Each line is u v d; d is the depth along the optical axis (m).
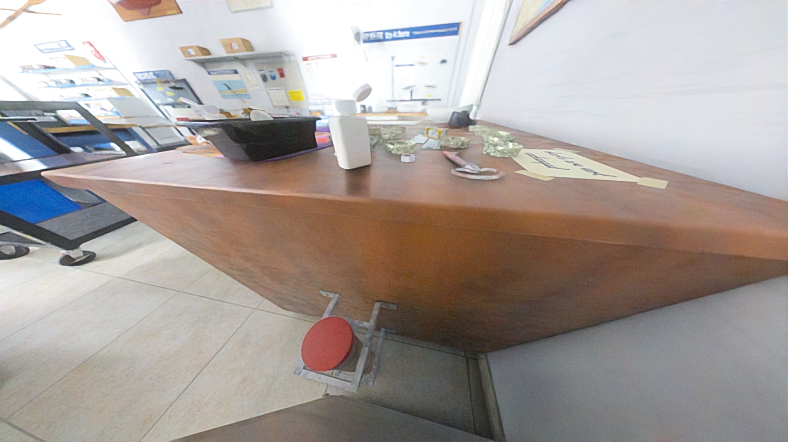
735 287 0.150
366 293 0.354
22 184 1.315
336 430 0.220
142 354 0.643
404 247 0.205
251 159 0.247
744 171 0.162
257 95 3.042
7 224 0.813
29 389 0.566
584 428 0.262
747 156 0.162
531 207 0.131
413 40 2.158
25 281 0.931
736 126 0.170
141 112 3.495
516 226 0.136
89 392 0.557
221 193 0.181
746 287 0.153
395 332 0.596
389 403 0.527
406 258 0.222
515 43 0.709
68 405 0.533
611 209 0.127
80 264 1.014
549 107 0.446
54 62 3.080
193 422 0.500
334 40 2.326
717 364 0.161
